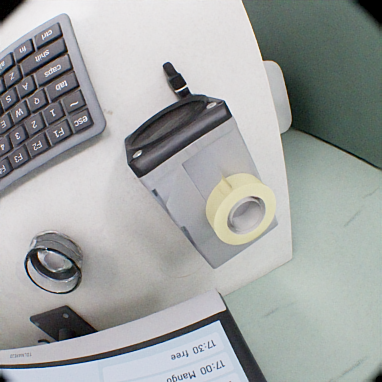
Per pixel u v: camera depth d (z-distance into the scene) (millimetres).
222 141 170
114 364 166
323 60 494
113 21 167
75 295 300
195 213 192
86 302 312
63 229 250
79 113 181
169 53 199
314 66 545
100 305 322
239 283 383
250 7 624
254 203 195
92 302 315
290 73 673
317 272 358
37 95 161
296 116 776
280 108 663
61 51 151
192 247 315
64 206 239
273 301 350
